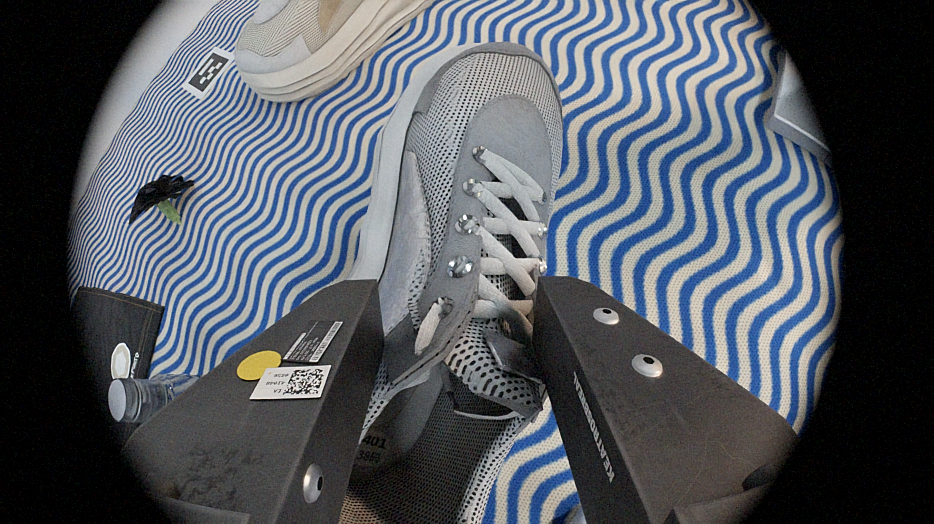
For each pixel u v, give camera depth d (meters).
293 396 0.059
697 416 0.053
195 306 0.291
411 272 0.124
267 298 0.273
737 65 0.232
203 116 0.373
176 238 0.324
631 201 0.224
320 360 0.069
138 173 0.381
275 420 0.055
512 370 0.087
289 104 0.336
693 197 0.215
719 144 0.220
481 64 0.155
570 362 0.073
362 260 0.179
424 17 0.325
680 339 0.194
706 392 0.058
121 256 0.345
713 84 0.233
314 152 0.306
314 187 0.294
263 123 0.338
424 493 0.148
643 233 0.216
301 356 0.070
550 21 0.286
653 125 0.235
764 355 0.178
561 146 0.179
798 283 0.183
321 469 0.056
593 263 0.219
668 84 0.242
